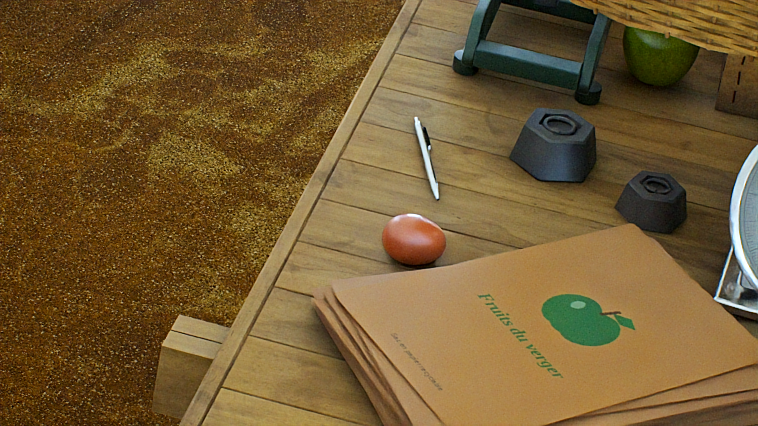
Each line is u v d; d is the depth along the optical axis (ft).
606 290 5.393
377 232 5.680
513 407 4.921
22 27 11.399
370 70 6.443
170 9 11.800
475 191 5.929
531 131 6.018
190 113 10.857
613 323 5.271
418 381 4.960
